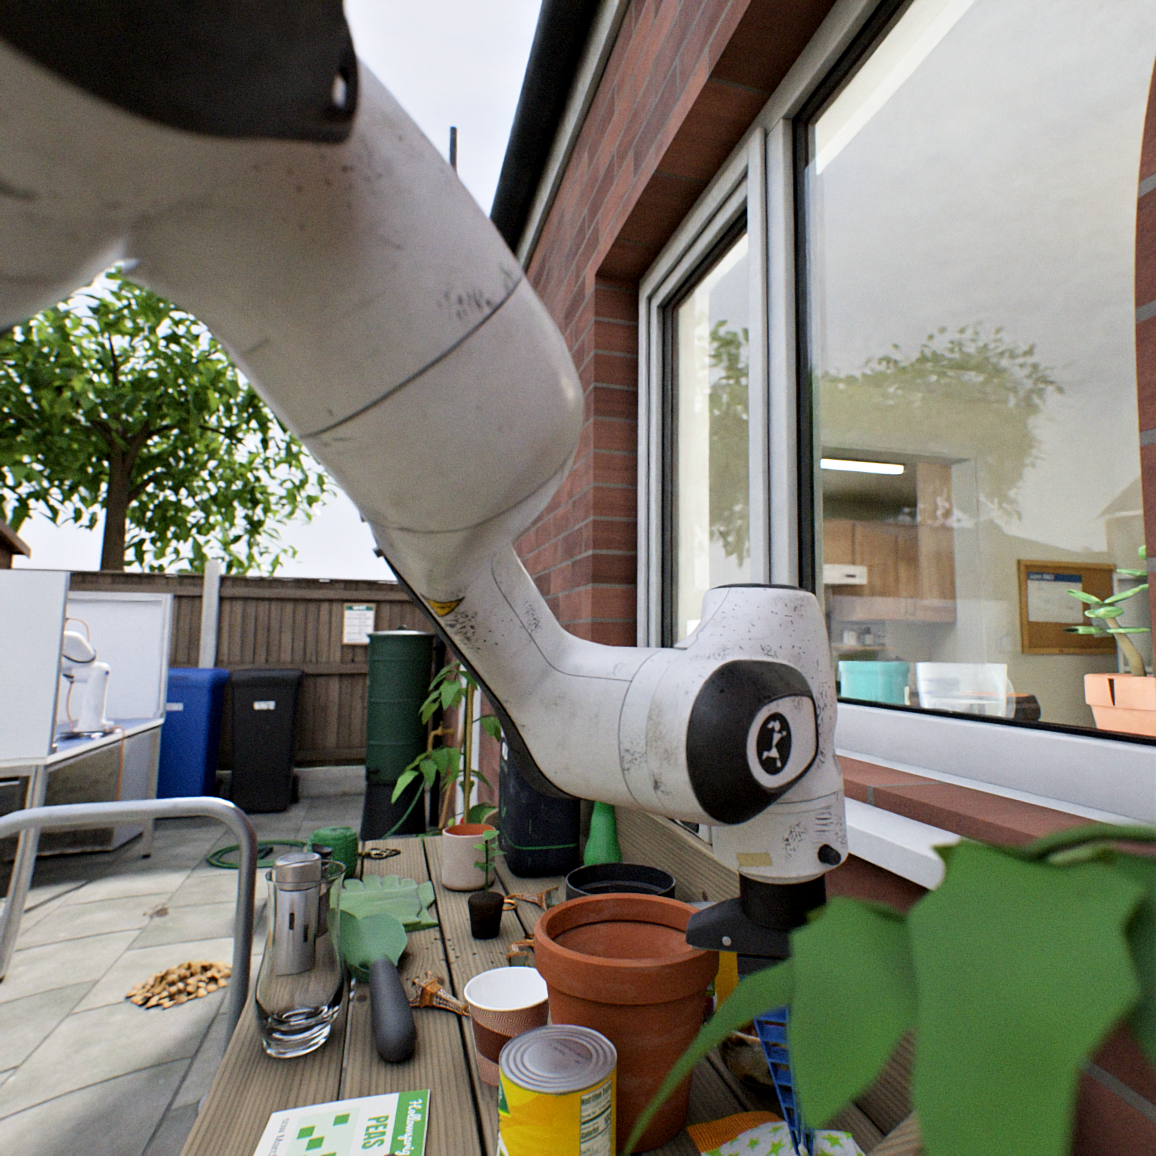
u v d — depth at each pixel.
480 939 0.915
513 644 0.418
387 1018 0.664
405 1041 0.646
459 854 1.088
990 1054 0.135
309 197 0.210
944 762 0.722
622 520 1.620
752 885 0.474
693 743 0.369
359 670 6.000
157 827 4.861
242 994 2.056
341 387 0.244
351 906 1.001
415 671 4.651
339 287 0.227
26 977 2.855
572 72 1.841
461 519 0.279
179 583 5.722
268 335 0.235
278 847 4.410
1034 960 0.142
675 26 1.217
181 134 0.155
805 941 0.171
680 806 0.384
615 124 1.536
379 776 4.558
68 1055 2.338
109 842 4.304
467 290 0.246
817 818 0.449
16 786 5.303
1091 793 0.573
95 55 0.132
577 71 1.789
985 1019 0.139
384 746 4.567
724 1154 0.534
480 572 0.374
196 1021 2.430
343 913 0.899
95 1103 2.113
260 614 5.870
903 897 0.619
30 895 3.686
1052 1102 0.126
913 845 0.560
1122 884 0.147
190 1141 0.573
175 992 2.592
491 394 0.256
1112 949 0.136
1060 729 0.621
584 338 1.723
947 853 0.187
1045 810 0.575
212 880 3.799
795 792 0.446
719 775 0.369
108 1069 2.239
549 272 2.141
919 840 0.567
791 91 1.054
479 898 0.927
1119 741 0.571
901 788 0.657
